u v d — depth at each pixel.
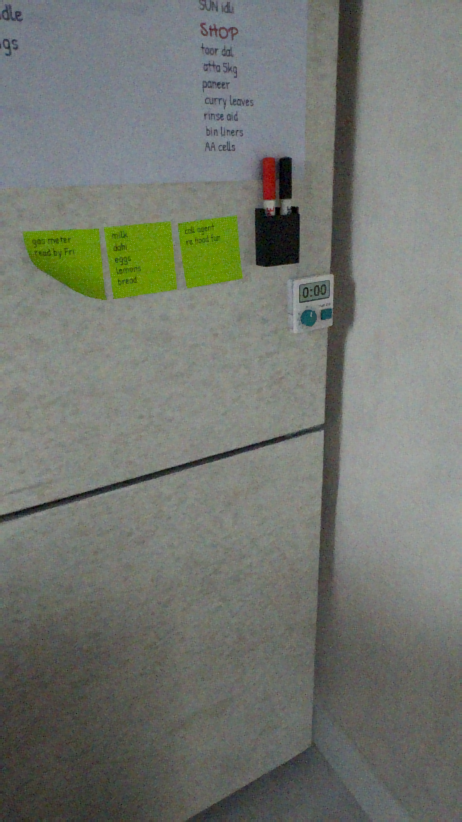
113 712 0.798
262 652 0.920
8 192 0.505
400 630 0.829
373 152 0.664
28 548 0.640
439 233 0.605
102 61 0.505
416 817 0.901
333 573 0.965
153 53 0.523
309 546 0.886
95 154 0.529
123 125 0.533
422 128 0.593
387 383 0.734
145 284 0.599
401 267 0.666
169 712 0.858
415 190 0.621
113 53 0.507
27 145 0.498
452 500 0.677
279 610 0.904
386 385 0.737
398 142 0.627
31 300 0.548
